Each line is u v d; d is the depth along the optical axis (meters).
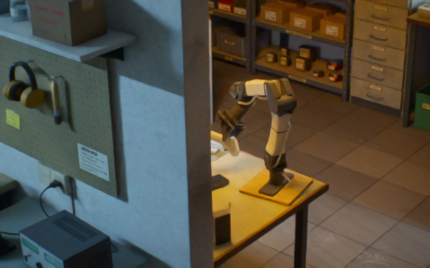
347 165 5.126
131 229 2.877
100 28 2.490
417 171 5.034
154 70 2.504
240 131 3.437
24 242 2.761
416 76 5.721
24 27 2.602
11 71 2.906
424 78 5.836
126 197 2.831
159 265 2.838
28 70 2.833
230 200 3.238
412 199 4.729
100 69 2.642
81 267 2.666
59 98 2.857
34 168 3.186
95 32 2.478
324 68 6.369
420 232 4.406
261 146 5.389
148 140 2.640
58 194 3.130
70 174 2.975
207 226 2.730
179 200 2.638
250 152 5.314
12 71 2.910
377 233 4.411
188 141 2.527
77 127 2.842
